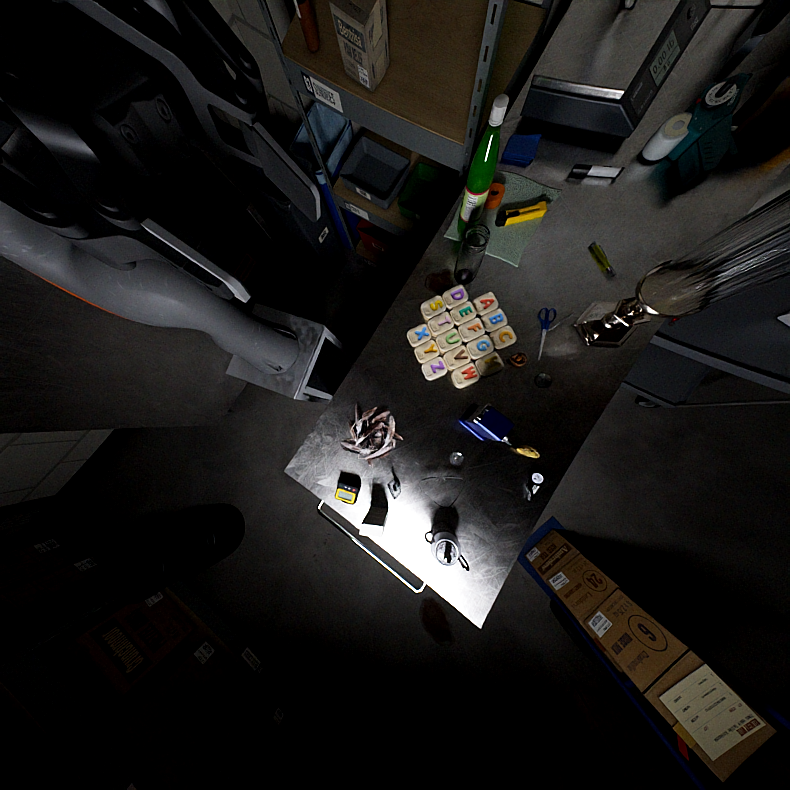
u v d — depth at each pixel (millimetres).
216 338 575
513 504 538
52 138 88
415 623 1338
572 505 1314
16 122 97
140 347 937
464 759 1248
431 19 756
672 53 587
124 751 1049
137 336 912
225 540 1402
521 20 716
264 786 1138
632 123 585
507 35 717
